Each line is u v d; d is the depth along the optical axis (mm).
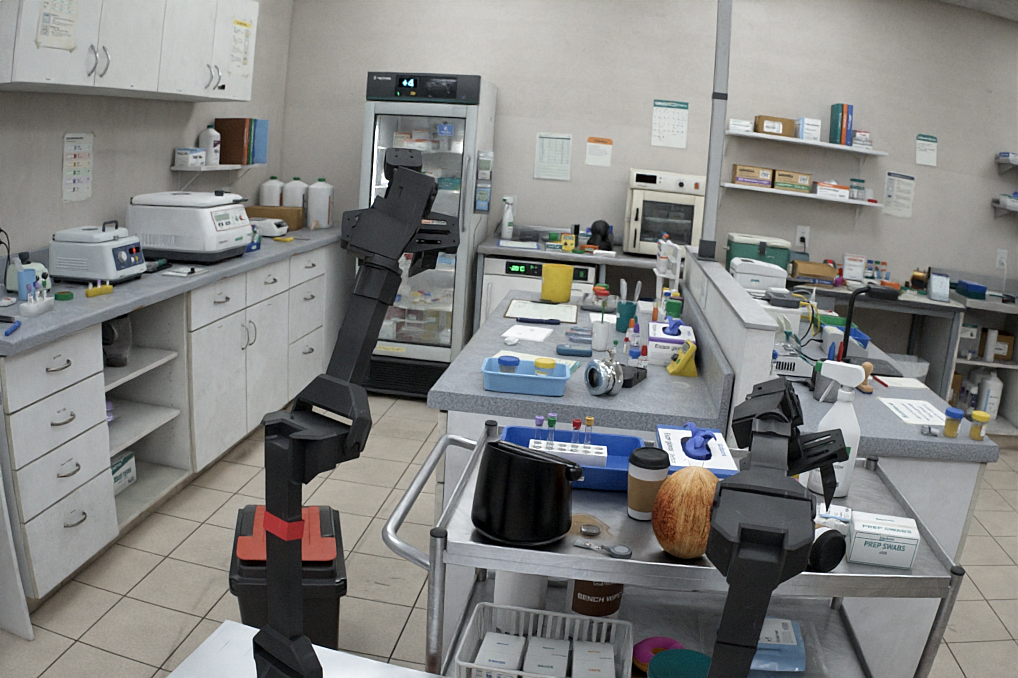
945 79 4364
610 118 4728
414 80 4147
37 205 2674
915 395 1940
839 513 1241
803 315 2840
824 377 1823
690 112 4655
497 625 1494
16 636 1939
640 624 1531
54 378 2063
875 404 1837
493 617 1407
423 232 1048
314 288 4243
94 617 2137
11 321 1978
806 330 2698
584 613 1448
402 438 3984
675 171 4742
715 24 4518
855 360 2253
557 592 1644
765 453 831
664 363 2074
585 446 1468
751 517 704
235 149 4048
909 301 4008
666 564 1078
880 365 2212
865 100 4480
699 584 1079
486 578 1683
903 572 1082
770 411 901
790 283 2696
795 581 1058
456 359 1992
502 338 2246
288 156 5033
